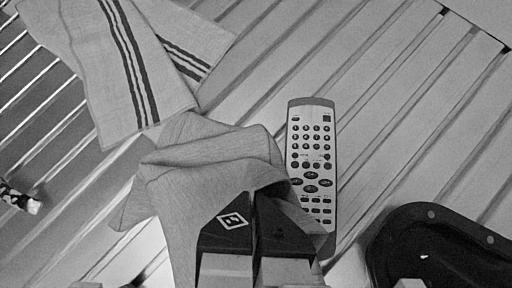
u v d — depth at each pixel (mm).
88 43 325
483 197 253
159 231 274
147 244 272
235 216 137
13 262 280
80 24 337
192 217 246
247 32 341
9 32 367
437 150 269
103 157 302
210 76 316
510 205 249
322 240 211
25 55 353
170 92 303
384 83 293
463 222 221
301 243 121
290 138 266
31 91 336
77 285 105
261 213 145
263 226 132
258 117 297
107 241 277
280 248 116
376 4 320
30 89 345
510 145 263
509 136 265
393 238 223
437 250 244
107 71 327
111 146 303
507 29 277
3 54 363
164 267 265
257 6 336
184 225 245
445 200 257
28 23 349
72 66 327
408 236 249
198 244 111
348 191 267
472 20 299
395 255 246
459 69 289
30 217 292
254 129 263
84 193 293
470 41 297
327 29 318
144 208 263
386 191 275
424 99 284
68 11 339
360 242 254
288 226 135
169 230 246
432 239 246
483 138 279
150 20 345
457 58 293
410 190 261
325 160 256
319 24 320
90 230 282
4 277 277
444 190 269
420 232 248
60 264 275
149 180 244
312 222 195
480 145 277
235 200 156
